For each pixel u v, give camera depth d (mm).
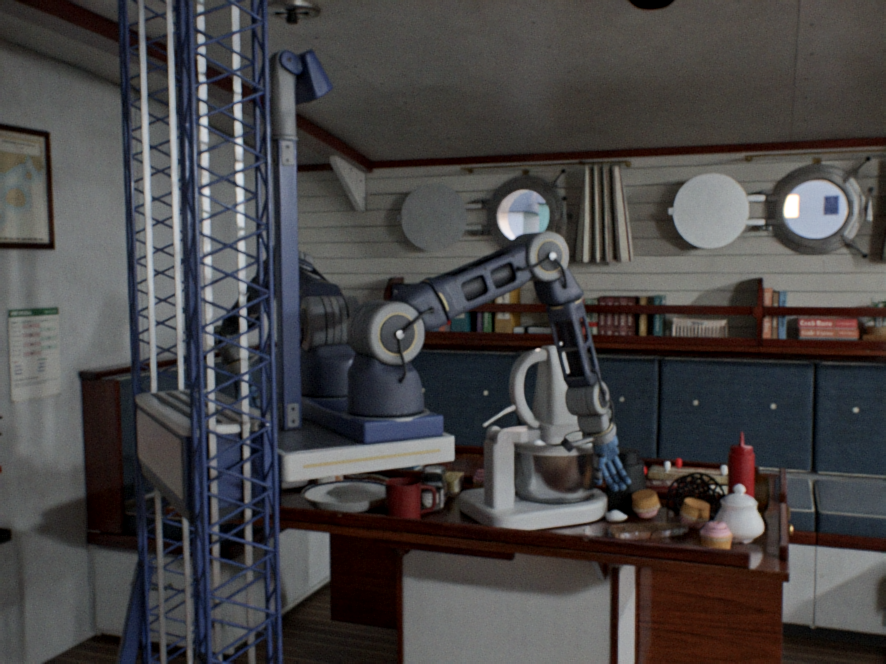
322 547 3614
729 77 2971
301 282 2005
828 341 3465
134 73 3141
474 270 1710
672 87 3094
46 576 3011
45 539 3003
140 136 3392
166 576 3060
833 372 3588
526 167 4015
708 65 2865
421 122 3638
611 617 2305
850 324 3472
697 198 3661
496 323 3957
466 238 4138
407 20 2546
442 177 4154
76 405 3122
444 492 2170
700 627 2578
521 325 4084
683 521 1971
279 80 1661
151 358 1824
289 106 1676
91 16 2509
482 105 3384
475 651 2442
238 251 1430
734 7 2388
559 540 1837
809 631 3174
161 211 3525
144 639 1911
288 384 1712
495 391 4060
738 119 3408
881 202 3543
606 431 1902
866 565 3066
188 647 1904
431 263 4207
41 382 2965
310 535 3518
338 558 2963
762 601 2514
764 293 3569
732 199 3647
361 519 1988
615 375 3881
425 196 4064
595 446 1932
